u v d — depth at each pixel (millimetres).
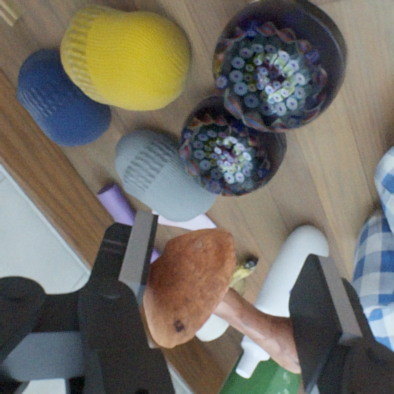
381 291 305
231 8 304
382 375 114
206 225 493
